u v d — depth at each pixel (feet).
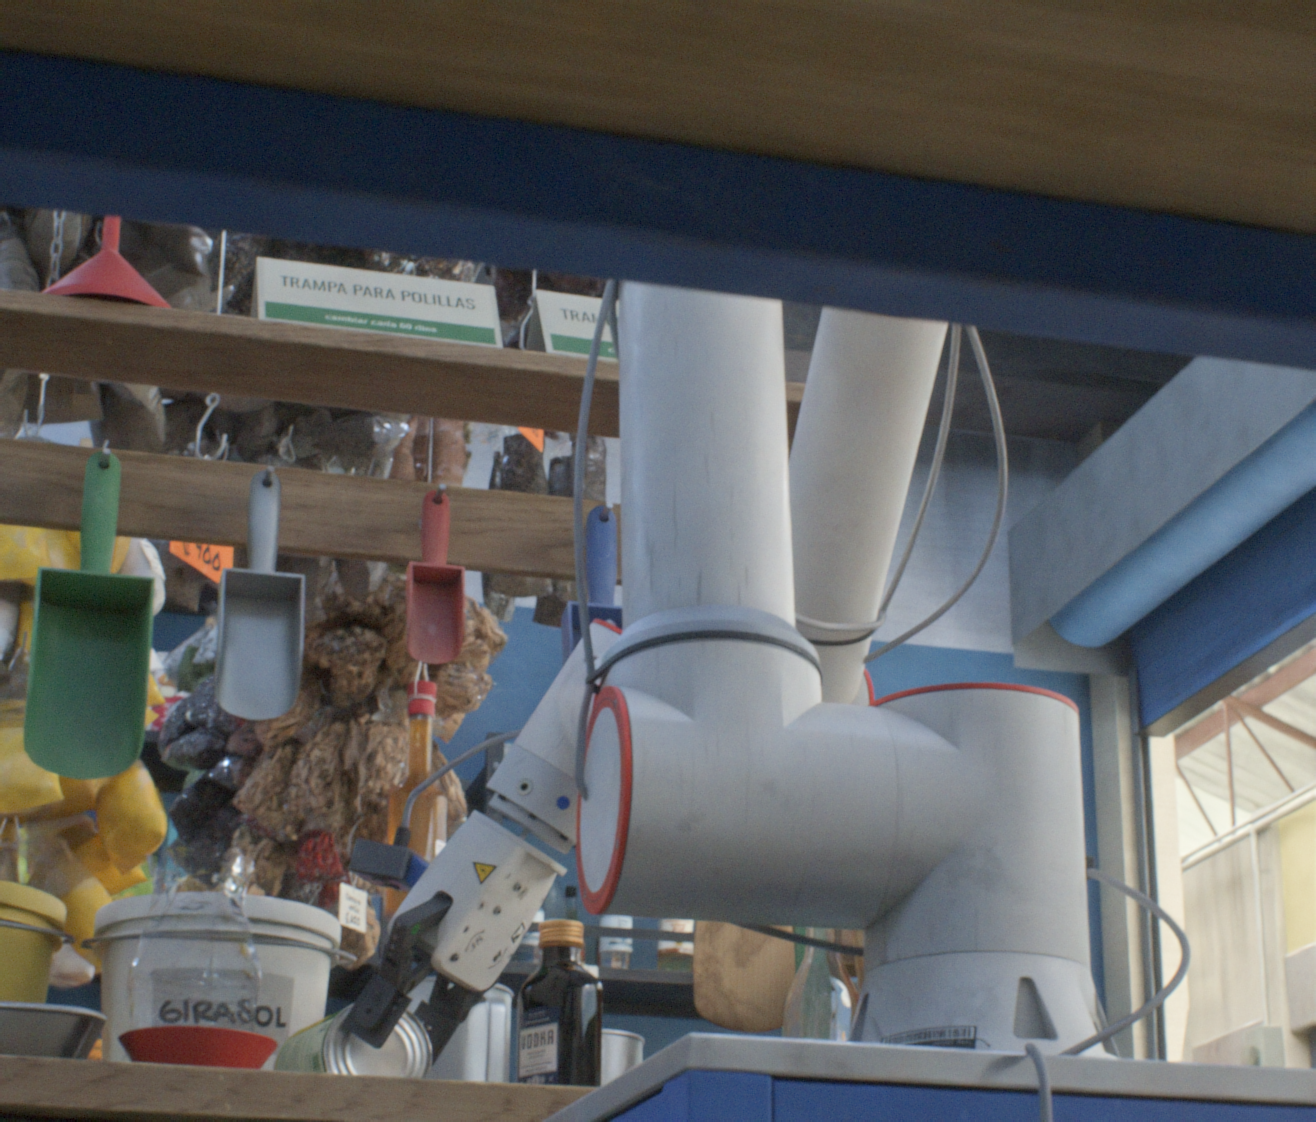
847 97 2.240
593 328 7.487
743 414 4.755
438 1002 6.128
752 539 4.656
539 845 20.867
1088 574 20.623
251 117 2.200
